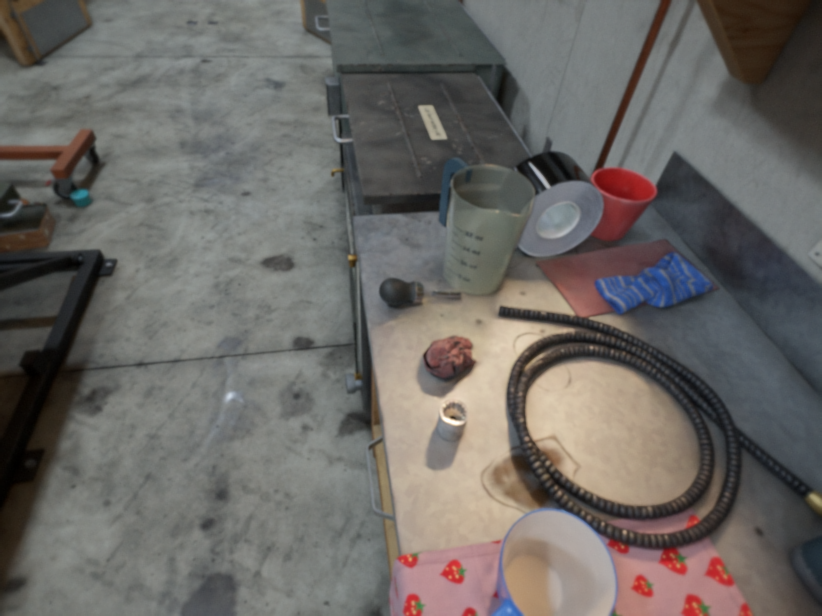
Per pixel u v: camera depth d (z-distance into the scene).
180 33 3.929
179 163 2.562
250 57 3.656
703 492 0.511
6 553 1.230
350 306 1.905
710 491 0.525
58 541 1.257
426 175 0.934
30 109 2.882
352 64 1.313
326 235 2.208
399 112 1.112
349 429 1.530
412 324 0.670
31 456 1.398
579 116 1.157
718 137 0.756
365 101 1.152
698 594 0.452
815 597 0.452
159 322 1.791
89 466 1.399
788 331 0.660
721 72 0.741
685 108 0.820
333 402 1.595
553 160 0.721
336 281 2.000
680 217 0.845
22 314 1.780
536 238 0.756
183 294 1.898
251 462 1.436
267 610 1.177
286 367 1.683
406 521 0.484
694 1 0.781
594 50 1.072
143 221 2.202
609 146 0.944
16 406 1.452
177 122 2.876
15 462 1.363
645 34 0.903
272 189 2.442
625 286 0.732
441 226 0.832
